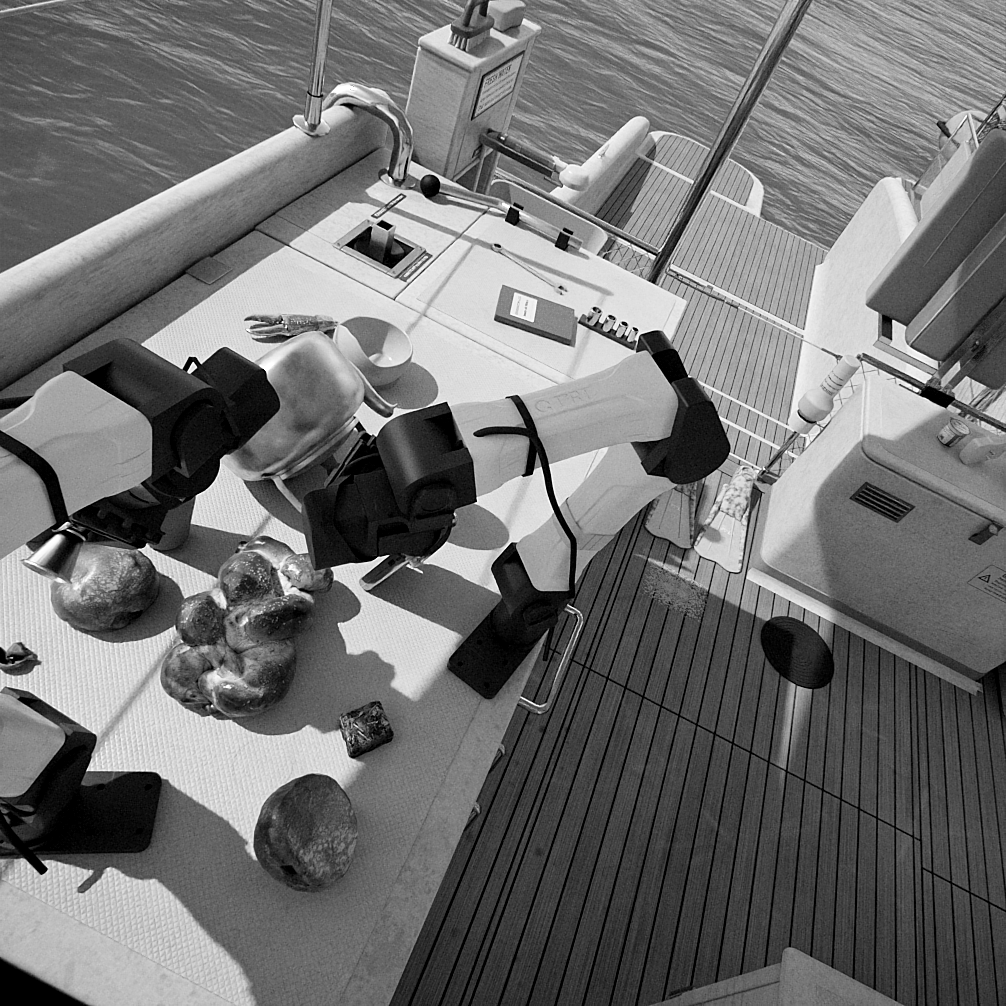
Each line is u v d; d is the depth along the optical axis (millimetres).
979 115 6348
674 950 1682
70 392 438
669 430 642
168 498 535
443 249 1465
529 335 1367
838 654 2425
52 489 409
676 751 2010
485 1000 1507
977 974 1871
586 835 1788
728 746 2071
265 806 663
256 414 580
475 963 1548
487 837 1713
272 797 674
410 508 594
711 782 1983
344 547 607
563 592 830
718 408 4004
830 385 2436
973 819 2172
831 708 2272
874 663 2450
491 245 1527
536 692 1992
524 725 1920
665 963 1659
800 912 1831
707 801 1944
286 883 653
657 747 2000
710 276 5511
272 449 847
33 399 428
